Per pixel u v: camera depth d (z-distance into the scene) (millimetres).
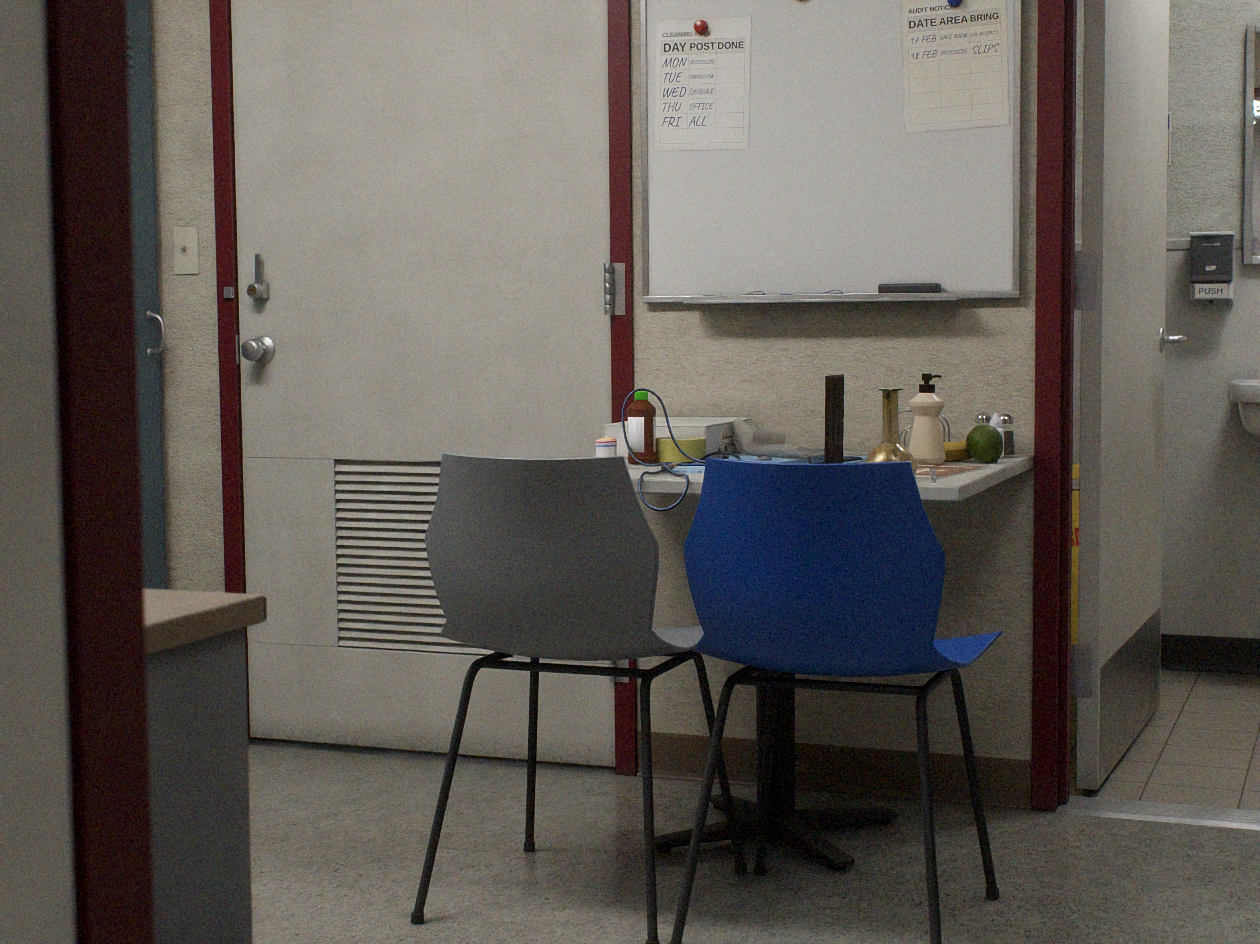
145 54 4524
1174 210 5381
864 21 3931
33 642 954
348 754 4505
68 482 1056
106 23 1074
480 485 3140
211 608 1903
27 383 945
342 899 3375
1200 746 4503
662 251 4132
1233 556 5397
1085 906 3294
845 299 3929
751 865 3560
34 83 945
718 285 4092
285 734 4603
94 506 1073
